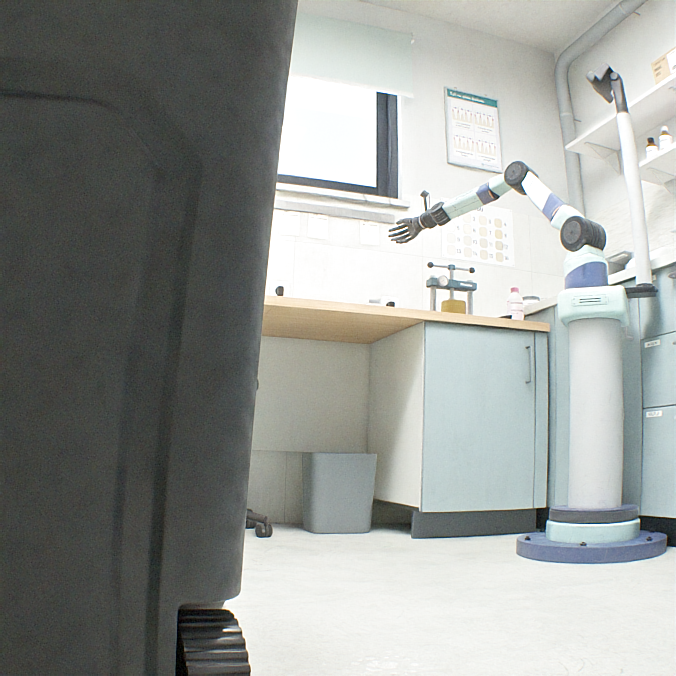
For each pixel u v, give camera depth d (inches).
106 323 21.62
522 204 130.21
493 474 93.13
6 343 20.13
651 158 97.23
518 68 136.08
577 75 131.24
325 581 58.75
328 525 95.71
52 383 20.58
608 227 121.91
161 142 23.77
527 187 87.01
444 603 49.63
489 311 124.39
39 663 18.70
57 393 20.60
